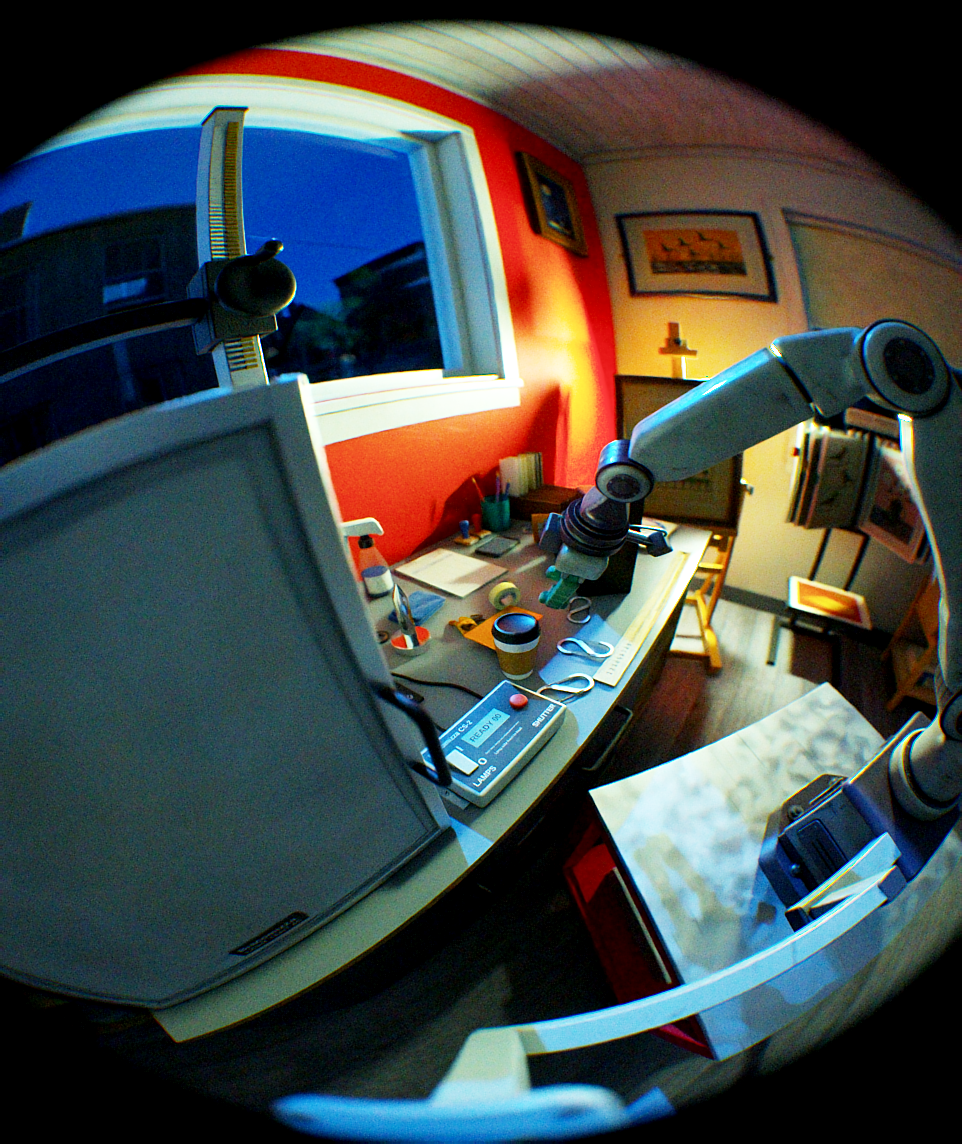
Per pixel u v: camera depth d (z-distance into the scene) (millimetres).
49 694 86
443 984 535
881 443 859
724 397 194
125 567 103
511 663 535
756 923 216
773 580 1607
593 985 474
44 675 84
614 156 708
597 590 727
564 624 670
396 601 597
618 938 493
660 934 254
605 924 536
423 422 876
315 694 183
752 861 302
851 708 457
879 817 156
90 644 98
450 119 387
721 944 209
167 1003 100
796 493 1087
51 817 82
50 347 145
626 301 1325
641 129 427
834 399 143
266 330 263
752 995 112
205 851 148
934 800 117
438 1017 428
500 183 669
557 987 490
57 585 85
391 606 782
